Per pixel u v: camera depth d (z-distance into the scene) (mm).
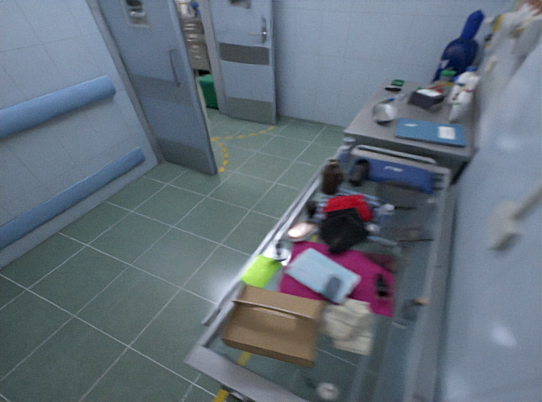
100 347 1430
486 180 923
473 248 803
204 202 2256
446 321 785
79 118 1893
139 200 2280
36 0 1503
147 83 2051
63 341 1454
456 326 709
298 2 2501
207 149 2304
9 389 1300
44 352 1416
